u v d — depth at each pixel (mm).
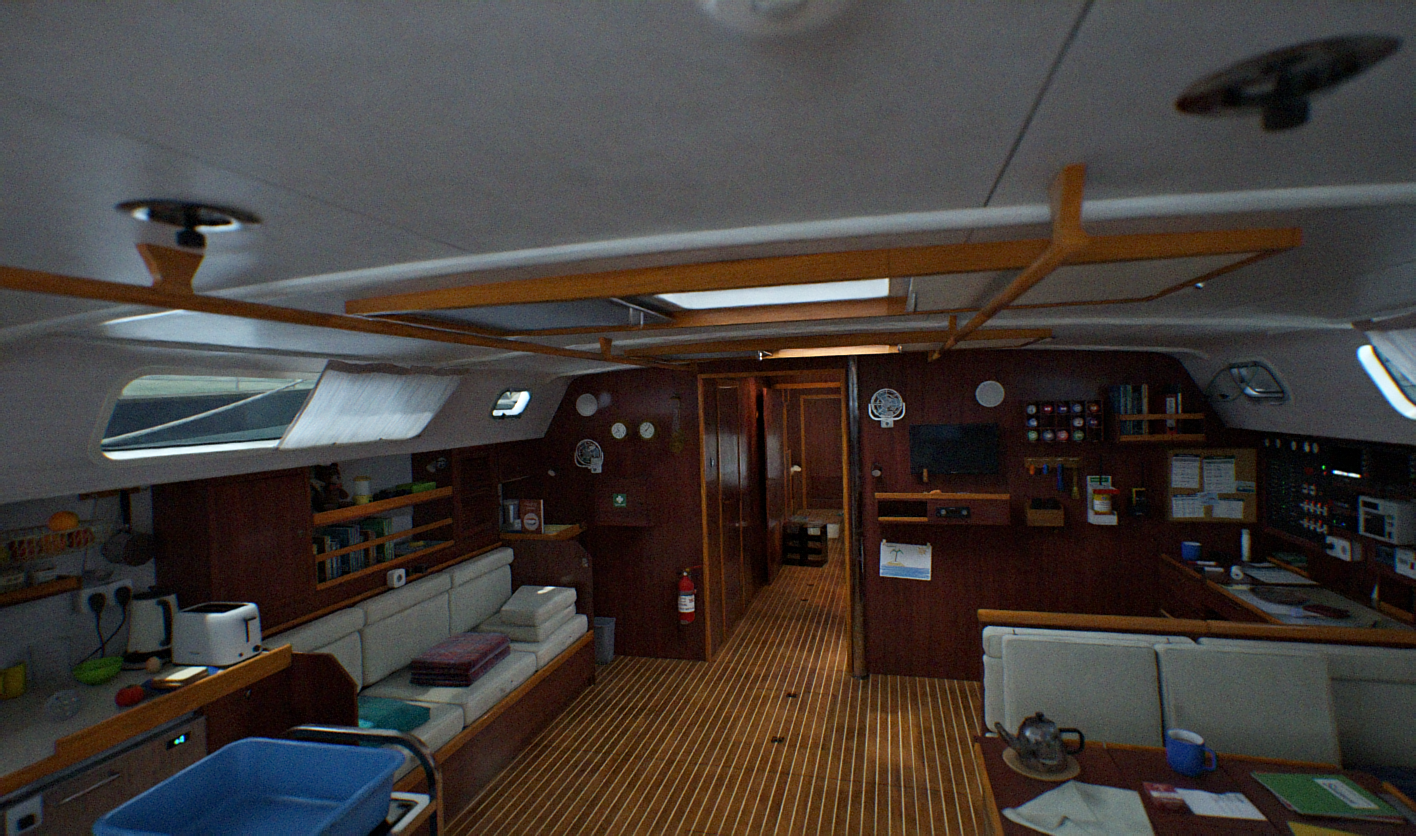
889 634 4263
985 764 1890
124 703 1975
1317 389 2768
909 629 4231
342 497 3297
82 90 573
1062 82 606
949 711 3757
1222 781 1775
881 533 4257
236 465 2536
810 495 10646
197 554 2536
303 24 490
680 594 4476
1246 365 3159
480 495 4184
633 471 4667
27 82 556
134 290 1012
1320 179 874
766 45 536
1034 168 836
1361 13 497
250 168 765
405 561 3525
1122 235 1179
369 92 597
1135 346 3533
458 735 2919
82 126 640
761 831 2760
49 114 613
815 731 3575
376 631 3190
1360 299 1816
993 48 545
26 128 638
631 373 4650
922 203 984
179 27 488
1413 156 787
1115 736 2314
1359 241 1201
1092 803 1695
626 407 4667
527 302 1485
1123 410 3702
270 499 2765
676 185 880
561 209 971
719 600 4865
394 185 841
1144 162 815
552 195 905
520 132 694
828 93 622
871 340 2988
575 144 731
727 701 3959
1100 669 2360
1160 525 3863
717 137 722
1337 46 540
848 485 4300
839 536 8551
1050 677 2394
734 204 972
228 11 471
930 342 2953
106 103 597
